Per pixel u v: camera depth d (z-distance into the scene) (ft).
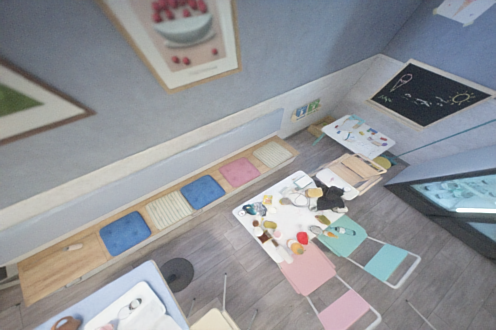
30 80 1.353
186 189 4.759
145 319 2.728
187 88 2.249
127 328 2.685
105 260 3.953
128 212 4.533
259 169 5.281
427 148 5.811
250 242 5.444
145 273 3.090
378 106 5.943
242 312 4.551
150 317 2.743
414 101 5.017
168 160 3.520
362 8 2.806
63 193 2.810
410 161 6.682
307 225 3.573
